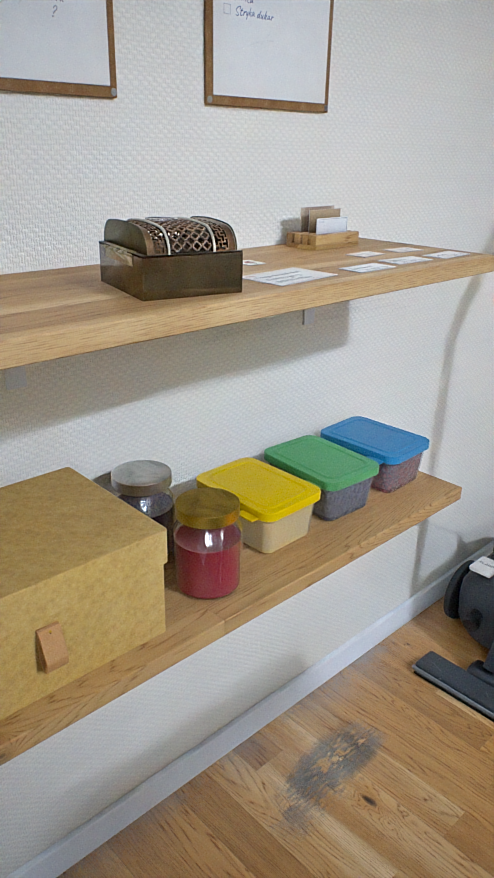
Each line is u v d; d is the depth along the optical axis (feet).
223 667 4.076
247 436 3.622
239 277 2.221
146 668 2.339
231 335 3.329
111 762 3.644
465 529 5.861
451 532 5.688
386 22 3.425
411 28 3.562
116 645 2.343
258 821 3.879
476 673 4.835
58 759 3.371
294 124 3.208
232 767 4.212
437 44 3.741
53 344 1.741
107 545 2.227
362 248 3.277
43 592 2.050
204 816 3.901
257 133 3.075
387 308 4.144
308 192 3.401
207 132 2.891
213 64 2.786
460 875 3.614
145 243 2.036
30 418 2.718
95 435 2.955
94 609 2.227
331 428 3.700
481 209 4.539
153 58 2.625
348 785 4.110
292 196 3.335
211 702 4.097
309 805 3.980
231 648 4.075
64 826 3.541
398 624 5.425
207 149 2.917
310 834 3.812
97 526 2.336
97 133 2.560
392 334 4.260
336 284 2.430
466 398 5.176
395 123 3.696
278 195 3.271
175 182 2.856
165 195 2.841
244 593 2.716
